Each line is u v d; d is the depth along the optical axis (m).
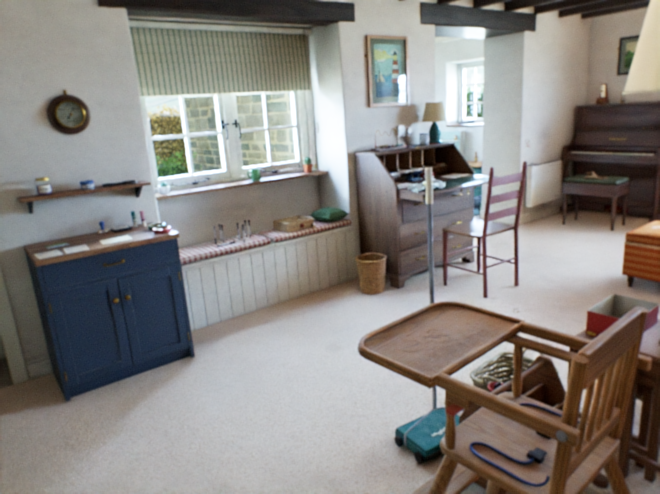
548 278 3.858
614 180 4.961
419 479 1.881
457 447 1.185
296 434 2.190
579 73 5.759
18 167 2.619
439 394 2.420
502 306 3.395
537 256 4.404
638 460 1.765
